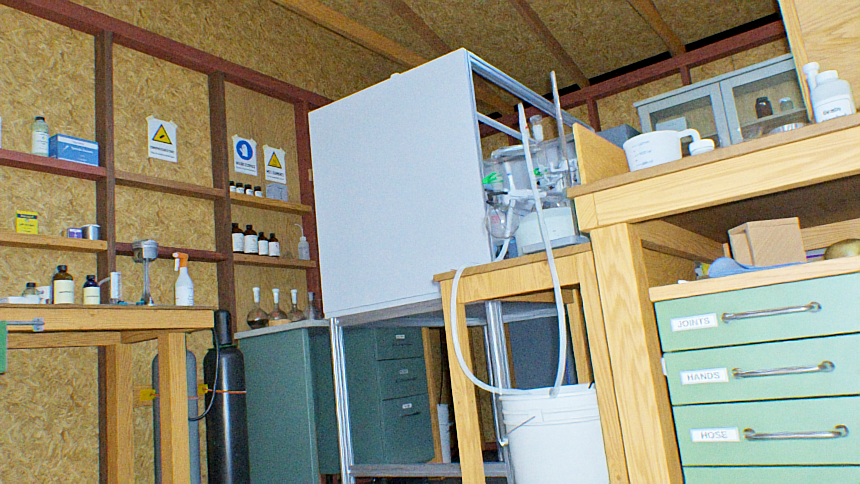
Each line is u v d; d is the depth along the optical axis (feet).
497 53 14.326
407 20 13.157
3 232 8.162
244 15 12.626
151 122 10.503
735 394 3.566
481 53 14.357
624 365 3.881
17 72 8.978
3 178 8.564
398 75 9.234
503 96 15.692
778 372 3.339
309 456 9.437
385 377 10.938
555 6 12.979
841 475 3.256
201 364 10.362
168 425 7.858
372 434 10.773
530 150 12.903
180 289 8.106
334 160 9.783
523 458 5.003
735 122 11.782
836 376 3.307
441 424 12.600
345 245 9.493
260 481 9.973
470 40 14.005
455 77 8.671
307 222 12.670
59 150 8.947
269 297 11.735
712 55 13.079
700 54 13.216
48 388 8.495
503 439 5.421
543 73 14.840
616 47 13.932
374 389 10.838
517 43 14.002
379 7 13.289
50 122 9.205
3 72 8.830
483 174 8.409
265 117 12.534
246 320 11.230
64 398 8.627
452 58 8.729
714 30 13.311
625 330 3.897
